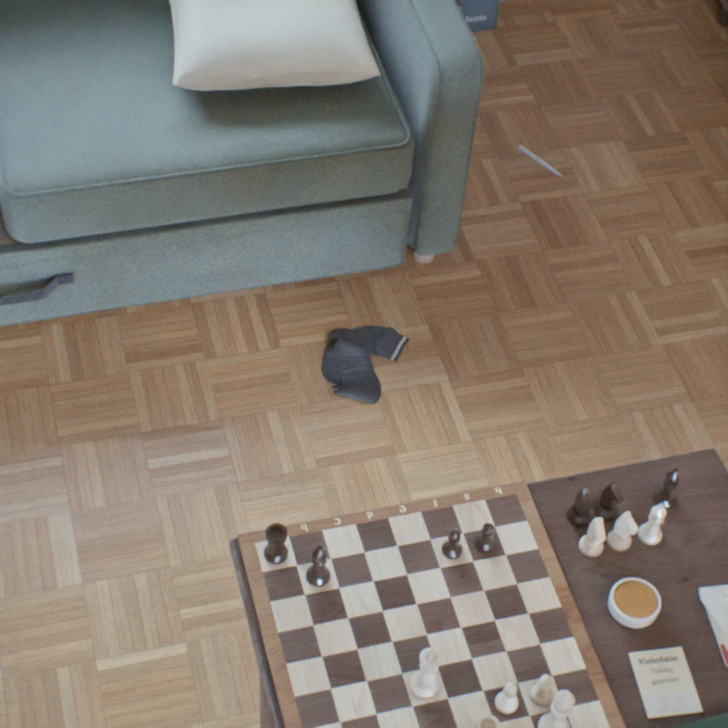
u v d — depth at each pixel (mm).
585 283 3207
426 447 2887
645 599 1855
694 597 1887
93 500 2754
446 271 3202
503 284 3188
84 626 2581
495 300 3156
